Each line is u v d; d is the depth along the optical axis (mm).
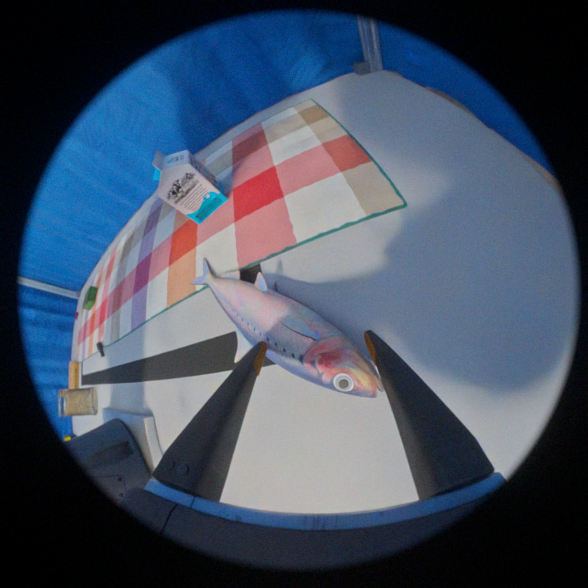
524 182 108
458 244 131
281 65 245
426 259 139
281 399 154
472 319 114
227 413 73
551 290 85
